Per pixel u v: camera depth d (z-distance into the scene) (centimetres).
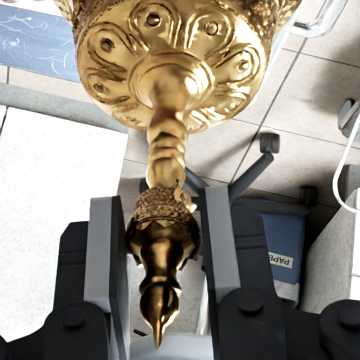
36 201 207.9
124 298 20.9
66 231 21.7
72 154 214.8
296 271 248.6
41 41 82.7
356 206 222.4
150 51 25.7
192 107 27.1
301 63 204.5
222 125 229.9
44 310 197.0
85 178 212.6
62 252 21.1
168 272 21.7
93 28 25.8
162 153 24.1
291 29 82.9
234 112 27.8
